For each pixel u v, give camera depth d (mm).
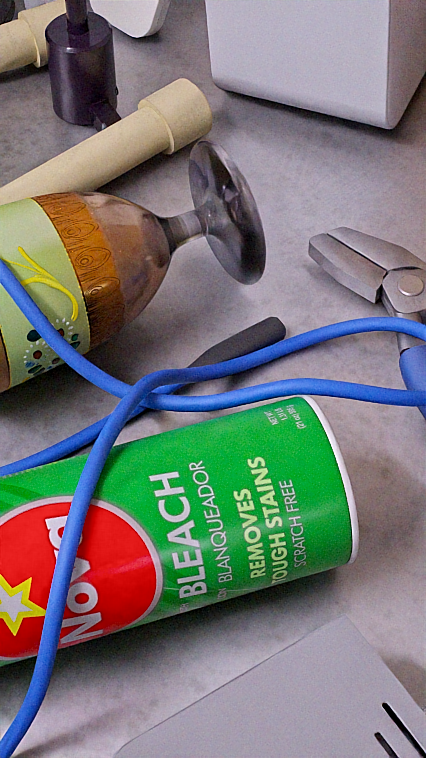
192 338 649
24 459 604
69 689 549
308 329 651
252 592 573
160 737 492
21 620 513
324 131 726
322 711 497
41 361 602
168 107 697
